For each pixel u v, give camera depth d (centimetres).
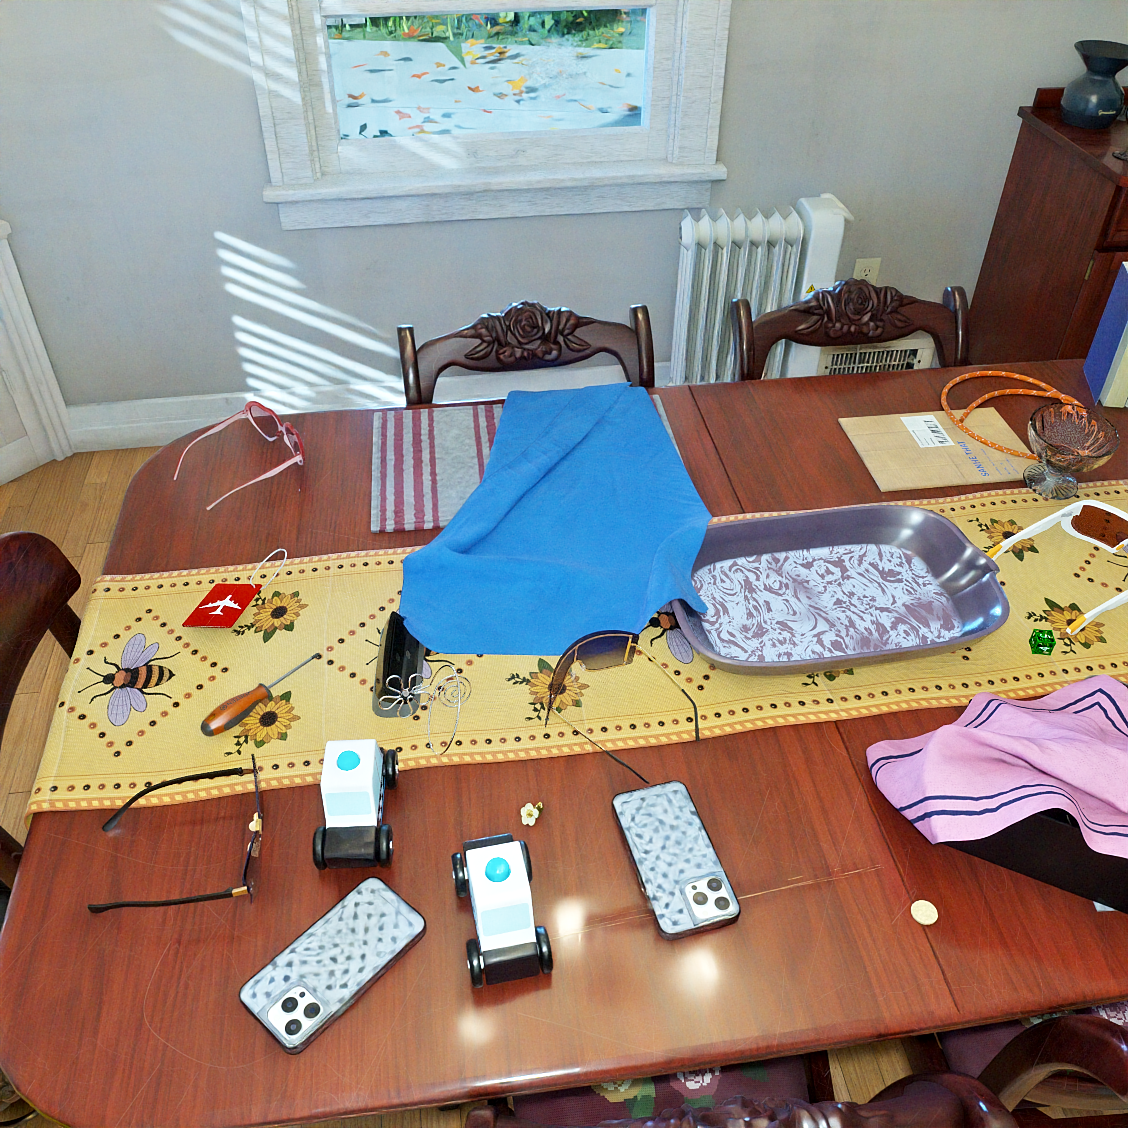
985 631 106.9
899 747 101.0
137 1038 79.7
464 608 116.2
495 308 262.3
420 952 85.5
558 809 96.3
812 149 246.1
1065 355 237.8
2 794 187.6
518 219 247.6
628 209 247.9
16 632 110.1
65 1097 76.2
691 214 252.9
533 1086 77.8
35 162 222.8
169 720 104.0
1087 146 221.8
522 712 105.1
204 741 102.0
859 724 104.2
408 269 252.1
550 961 82.0
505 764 100.3
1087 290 226.7
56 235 234.0
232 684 107.7
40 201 228.5
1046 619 115.6
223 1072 77.8
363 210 239.0
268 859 92.1
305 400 270.4
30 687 207.5
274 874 90.9
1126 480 135.4
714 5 220.0
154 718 104.1
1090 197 221.7
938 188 257.2
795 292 249.6
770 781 98.8
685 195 247.6
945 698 106.5
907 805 91.3
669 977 83.9
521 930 81.5
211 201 234.2
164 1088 76.8
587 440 140.8
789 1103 69.7
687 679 108.6
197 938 86.2
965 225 265.0
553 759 100.7
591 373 277.4
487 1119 71.1
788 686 107.8
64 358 254.3
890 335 160.3
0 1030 80.0
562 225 250.2
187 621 111.5
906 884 90.5
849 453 140.0
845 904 88.9
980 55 236.3
